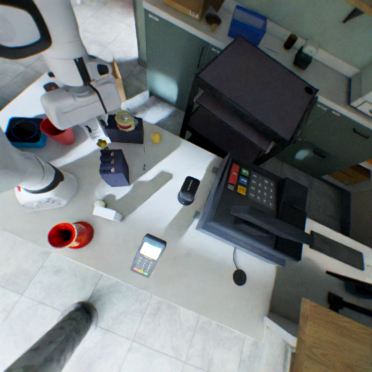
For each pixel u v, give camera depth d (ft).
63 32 0.923
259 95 2.938
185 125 3.951
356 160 5.374
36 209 2.055
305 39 4.392
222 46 4.039
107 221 2.207
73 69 1.065
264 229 1.712
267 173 2.548
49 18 0.855
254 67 3.152
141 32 5.912
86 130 1.503
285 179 2.303
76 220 2.136
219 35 4.058
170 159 2.678
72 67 1.055
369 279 3.401
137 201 2.367
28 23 0.796
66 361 2.931
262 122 2.726
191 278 2.201
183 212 2.453
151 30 4.399
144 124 2.780
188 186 1.966
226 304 2.190
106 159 1.919
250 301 2.262
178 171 2.641
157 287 2.090
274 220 1.357
